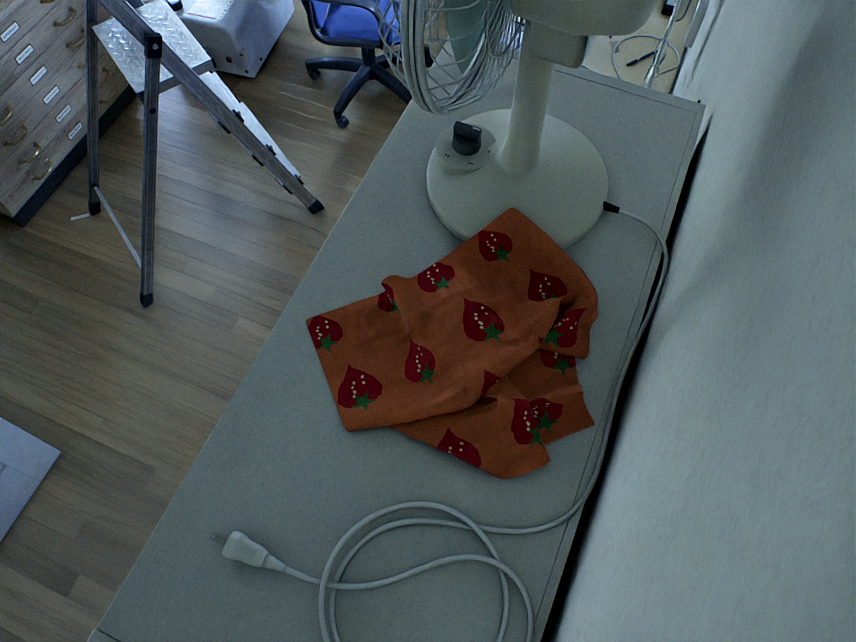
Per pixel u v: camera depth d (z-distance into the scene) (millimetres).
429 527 528
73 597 2152
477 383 552
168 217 2867
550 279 620
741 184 432
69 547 2225
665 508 322
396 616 497
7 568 2190
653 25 2172
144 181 2209
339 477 545
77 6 2614
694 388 356
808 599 158
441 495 540
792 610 163
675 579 265
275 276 2732
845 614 140
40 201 2871
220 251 2787
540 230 619
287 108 3170
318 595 503
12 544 2226
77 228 2837
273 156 2497
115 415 2447
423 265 642
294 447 557
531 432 538
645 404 489
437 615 497
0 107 2451
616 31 452
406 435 563
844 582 145
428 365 579
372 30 2684
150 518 2275
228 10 2961
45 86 2610
